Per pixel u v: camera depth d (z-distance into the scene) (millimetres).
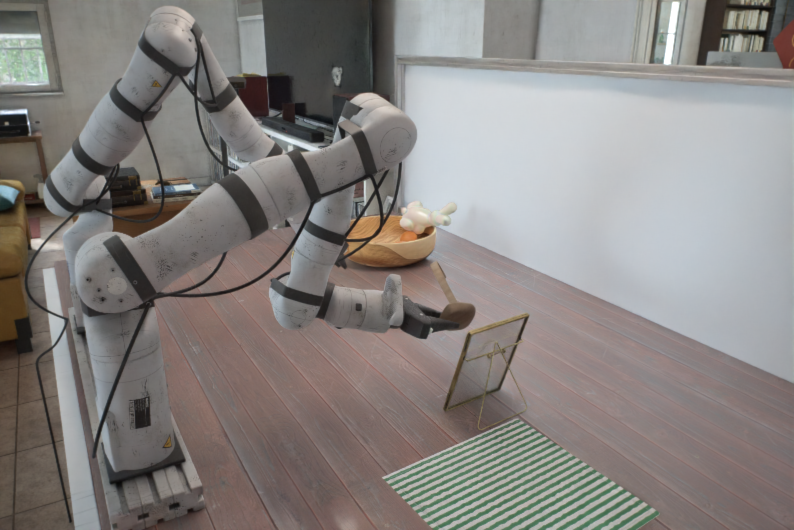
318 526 848
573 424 1074
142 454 884
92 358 844
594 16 2538
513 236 1857
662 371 1246
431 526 847
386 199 3158
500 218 1896
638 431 1055
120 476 874
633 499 897
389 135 890
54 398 2468
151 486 874
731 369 1254
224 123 1136
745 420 1085
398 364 1273
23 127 4884
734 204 1245
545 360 1289
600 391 1175
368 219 2002
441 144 2105
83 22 5229
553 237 1710
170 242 804
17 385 2561
